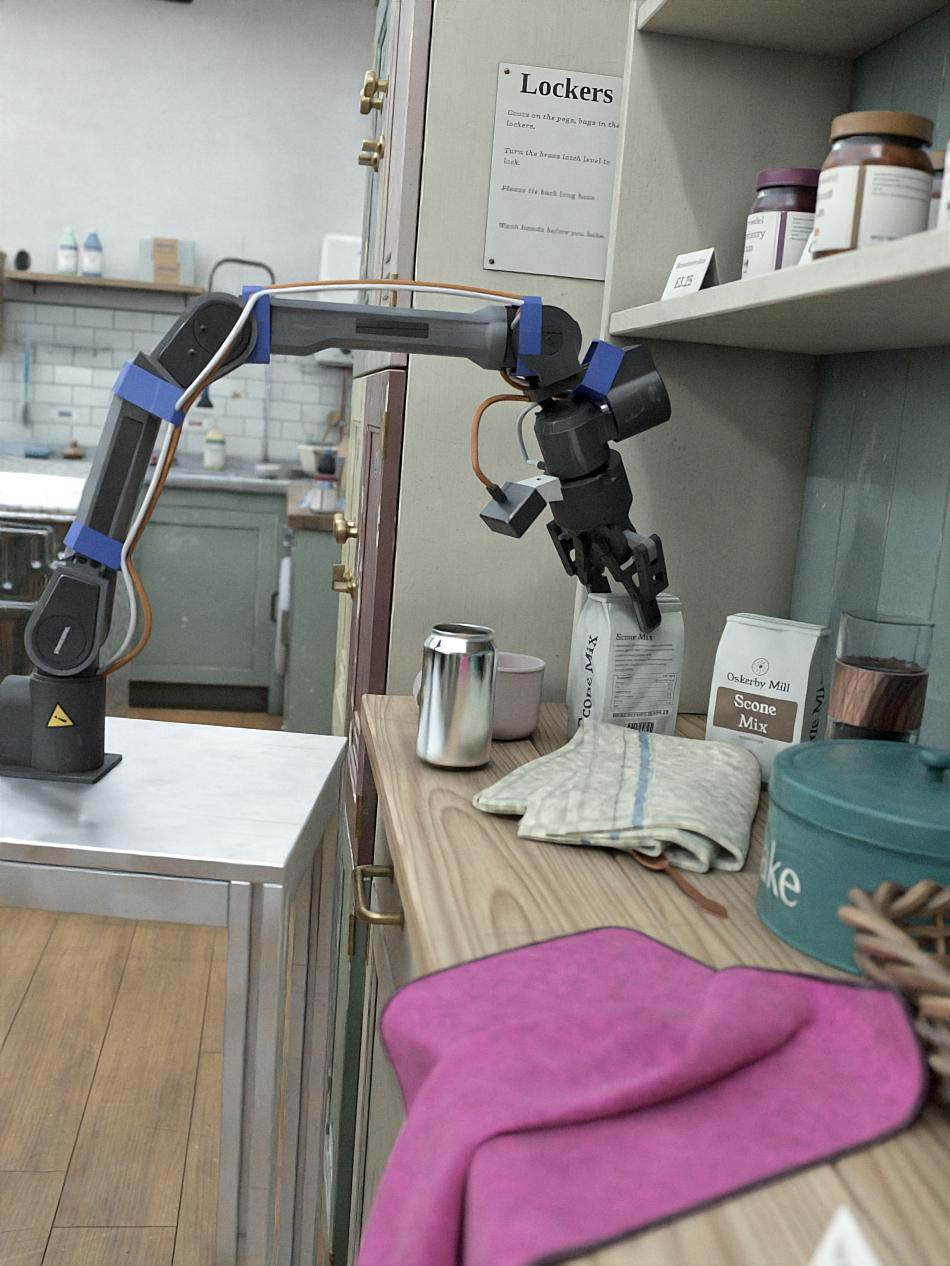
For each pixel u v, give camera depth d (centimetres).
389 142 157.2
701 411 131.6
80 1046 230.2
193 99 493.6
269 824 99.2
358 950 145.6
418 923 76.9
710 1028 60.1
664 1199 50.0
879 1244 48.4
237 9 489.5
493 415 135.8
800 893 76.0
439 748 107.8
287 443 523.4
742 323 102.7
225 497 466.2
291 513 342.8
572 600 141.0
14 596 314.8
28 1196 185.8
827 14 113.6
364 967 146.1
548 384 106.5
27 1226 179.0
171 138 495.2
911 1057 59.0
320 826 111.4
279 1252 133.5
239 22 490.5
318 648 350.6
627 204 126.5
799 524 135.6
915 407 111.3
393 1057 66.7
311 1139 131.0
